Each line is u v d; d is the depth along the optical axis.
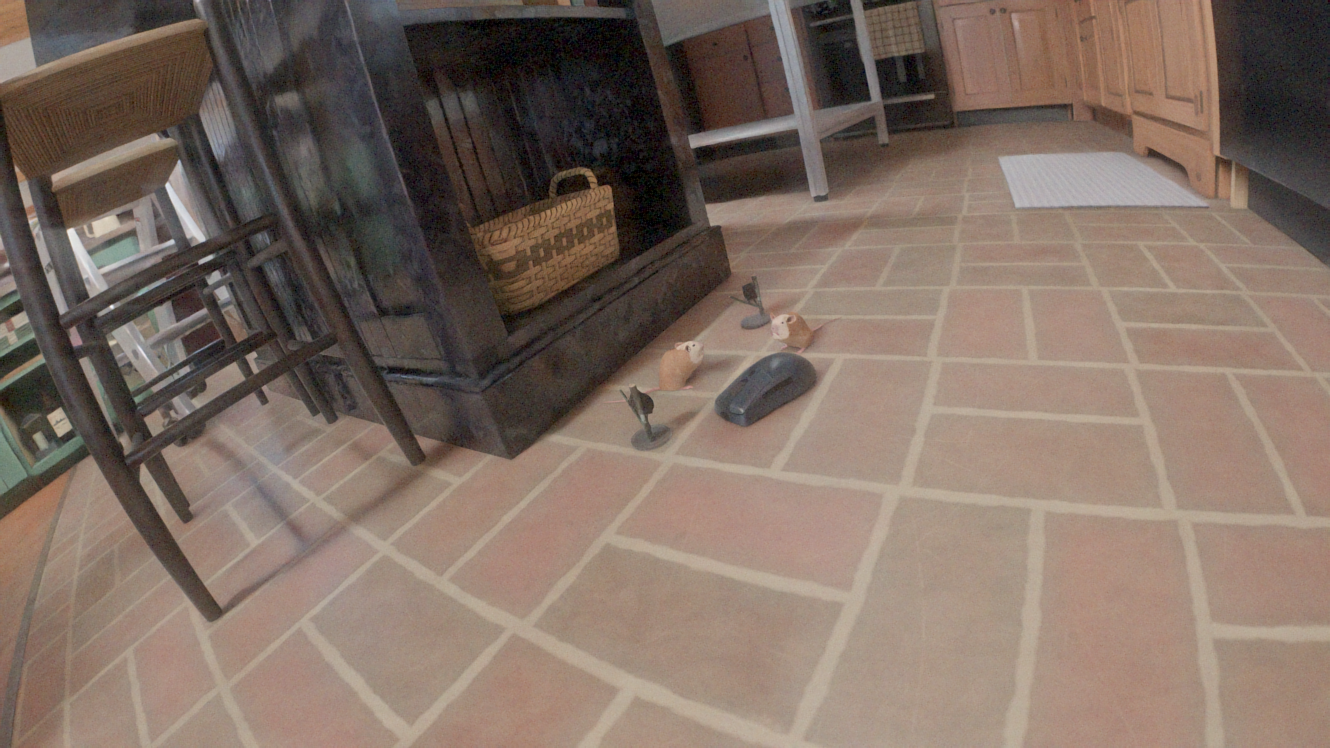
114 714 0.310
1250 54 0.472
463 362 0.587
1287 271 0.463
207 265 0.680
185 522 0.666
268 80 0.555
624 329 0.773
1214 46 0.617
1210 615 0.203
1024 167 1.339
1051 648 0.241
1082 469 0.351
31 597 0.531
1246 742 0.132
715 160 3.603
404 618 0.407
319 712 0.320
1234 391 0.342
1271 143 0.477
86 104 0.367
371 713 0.317
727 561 0.392
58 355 0.316
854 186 1.585
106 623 0.450
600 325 0.731
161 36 0.356
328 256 0.668
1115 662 0.213
